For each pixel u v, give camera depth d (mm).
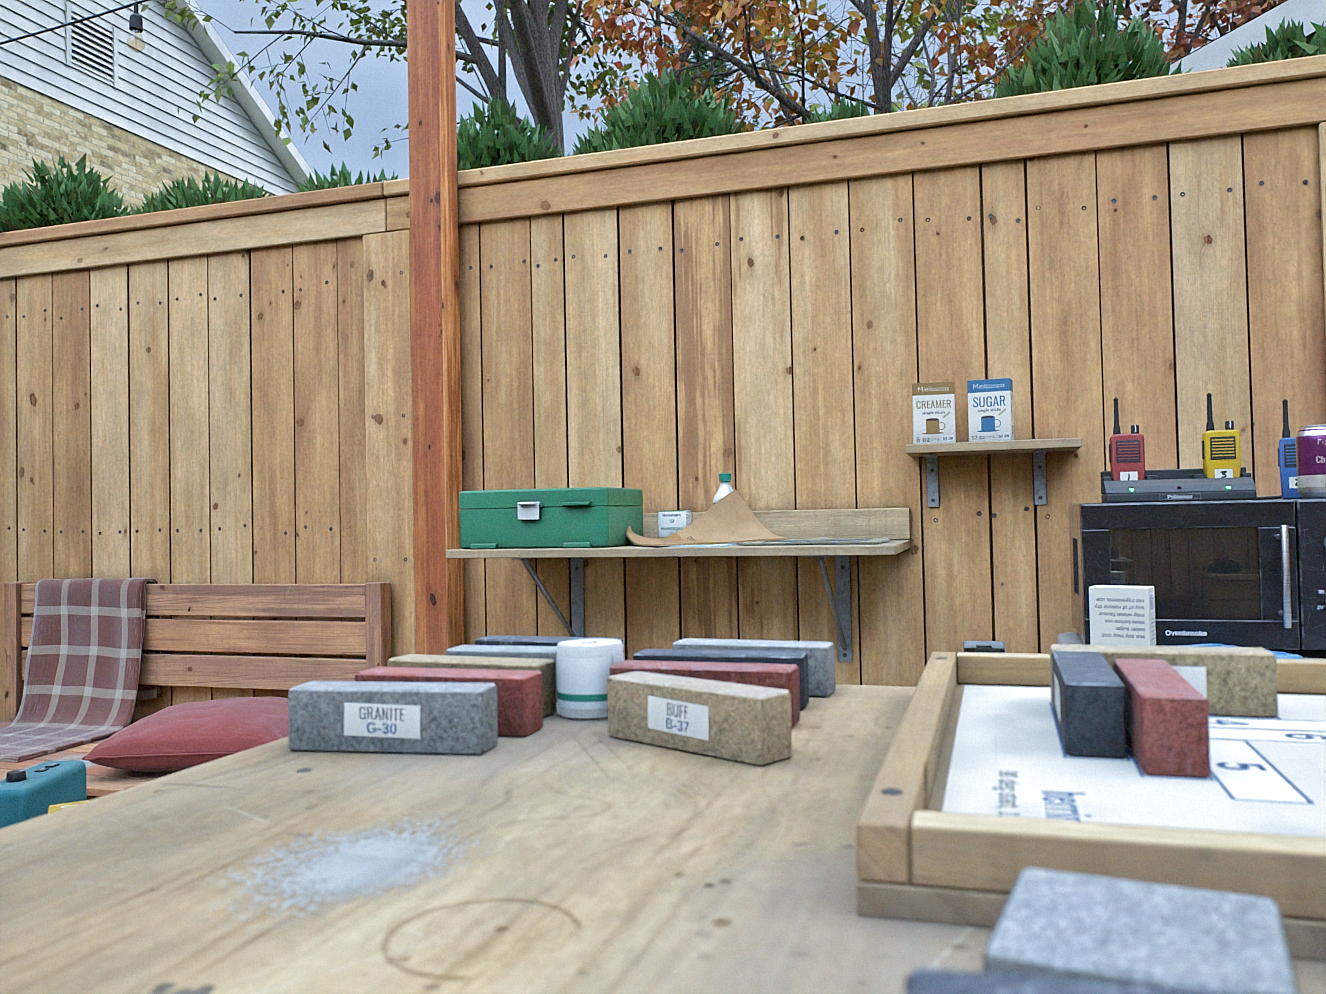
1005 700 712
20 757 2426
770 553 2001
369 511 2682
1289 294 2067
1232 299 2098
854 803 512
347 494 2722
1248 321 2093
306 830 486
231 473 2838
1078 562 1888
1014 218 2229
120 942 360
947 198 2271
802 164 2354
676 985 318
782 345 2378
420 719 637
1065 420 2189
